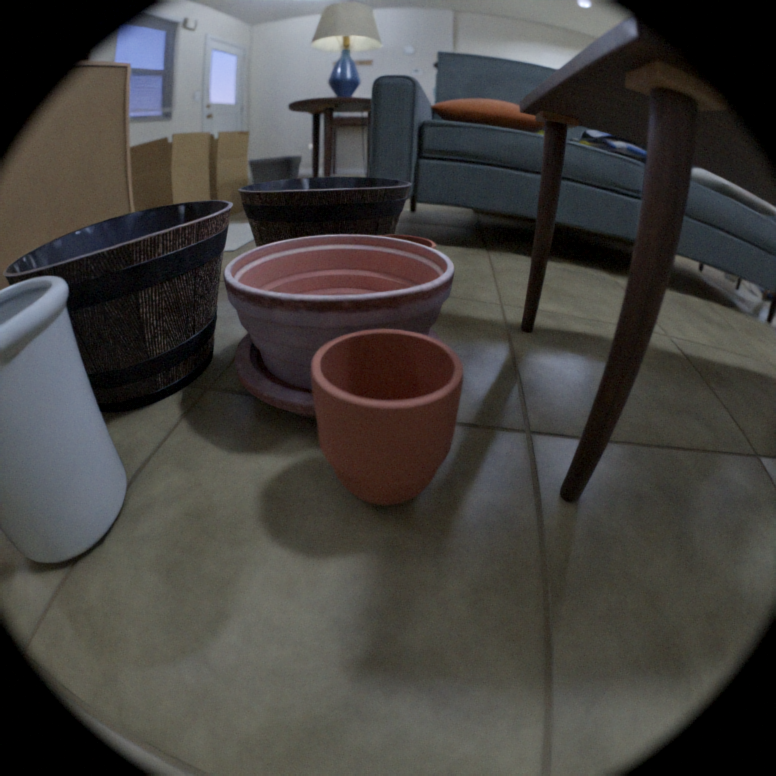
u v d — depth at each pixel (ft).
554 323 2.621
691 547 1.069
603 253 5.078
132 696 0.633
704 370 2.223
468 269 3.539
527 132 3.323
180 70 9.097
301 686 0.766
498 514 1.264
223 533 1.144
